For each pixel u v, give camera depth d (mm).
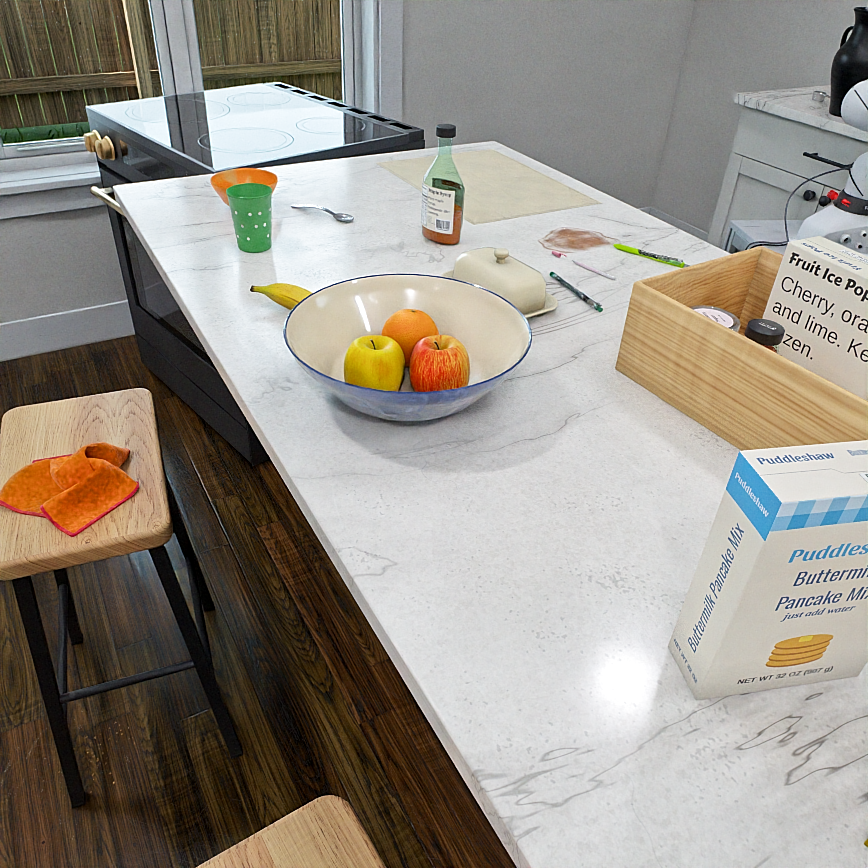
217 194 1502
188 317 1111
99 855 1326
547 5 2972
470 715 574
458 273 1160
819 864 493
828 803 527
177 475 2186
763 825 513
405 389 923
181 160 1797
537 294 1108
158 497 1156
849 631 571
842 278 875
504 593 676
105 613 1766
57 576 1548
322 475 800
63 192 2457
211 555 1933
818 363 933
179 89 2574
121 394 1382
